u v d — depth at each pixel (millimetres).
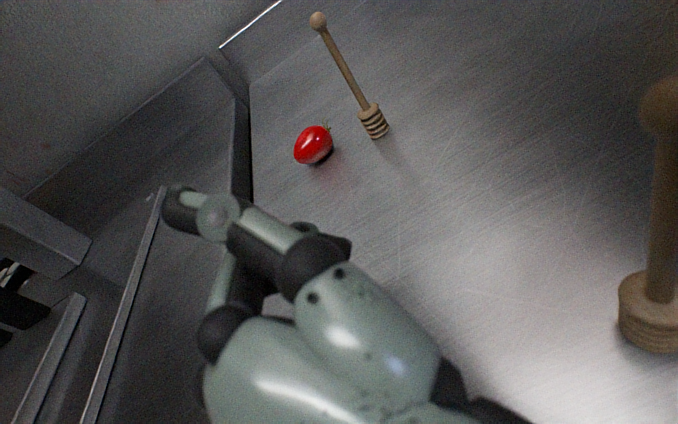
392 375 65
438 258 193
